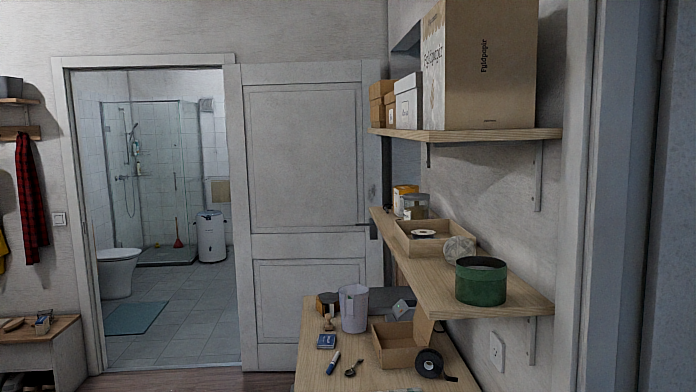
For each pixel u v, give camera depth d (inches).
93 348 126.91
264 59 118.16
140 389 120.75
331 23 117.62
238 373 127.29
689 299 30.34
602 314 31.83
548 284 37.36
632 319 32.51
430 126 38.75
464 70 33.82
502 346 47.04
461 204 60.27
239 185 119.46
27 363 112.56
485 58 33.76
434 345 64.00
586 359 32.29
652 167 31.40
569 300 33.12
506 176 45.16
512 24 33.49
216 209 261.57
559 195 35.13
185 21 115.88
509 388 46.25
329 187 118.78
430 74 38.12
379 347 59.18
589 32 29.85
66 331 118.05
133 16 115.12
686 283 30.21
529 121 34.61
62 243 122.74
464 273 36.51
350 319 67.68
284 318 124.68
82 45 115.56
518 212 42.65
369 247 120.68
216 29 116.51
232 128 117.28
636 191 31.11
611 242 31.07
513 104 34.36
